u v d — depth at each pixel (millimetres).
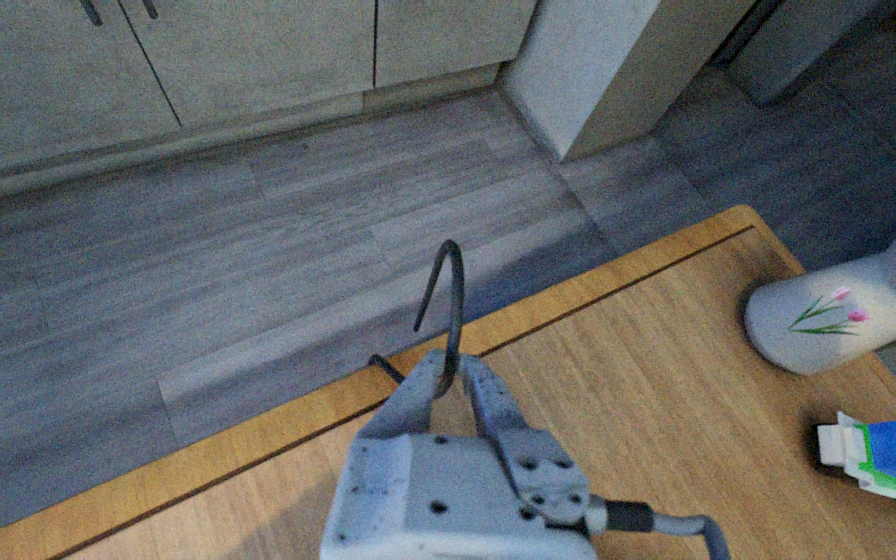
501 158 1368
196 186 1105
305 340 997
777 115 1796
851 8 1434
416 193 1240
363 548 95
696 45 1175
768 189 1579
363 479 111
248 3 833
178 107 943
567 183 1381
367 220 1168
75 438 827
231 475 223
